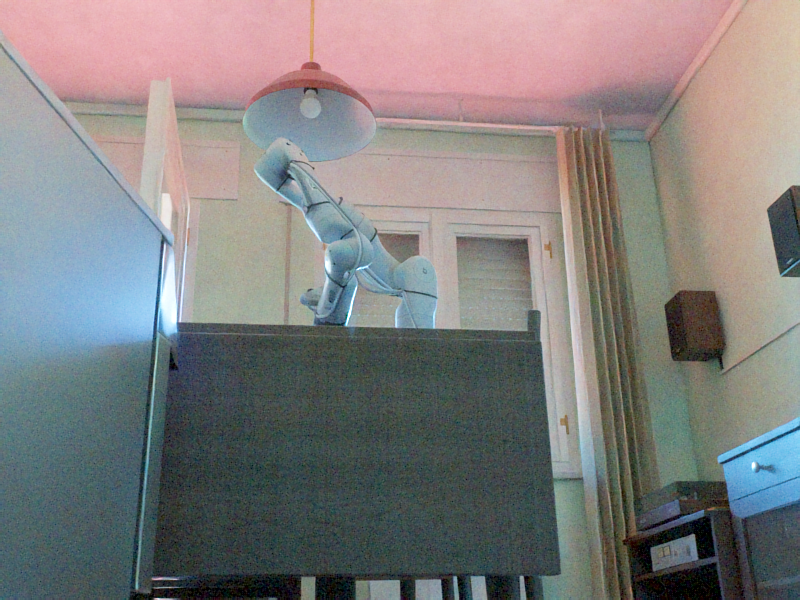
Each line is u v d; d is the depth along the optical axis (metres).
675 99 4.377
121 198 1.174
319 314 2.026
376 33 3.976
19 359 0.903
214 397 1.480
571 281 4.113
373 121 2.584
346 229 1.964
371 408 1.503
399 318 2.125
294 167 2.012
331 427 1.483
